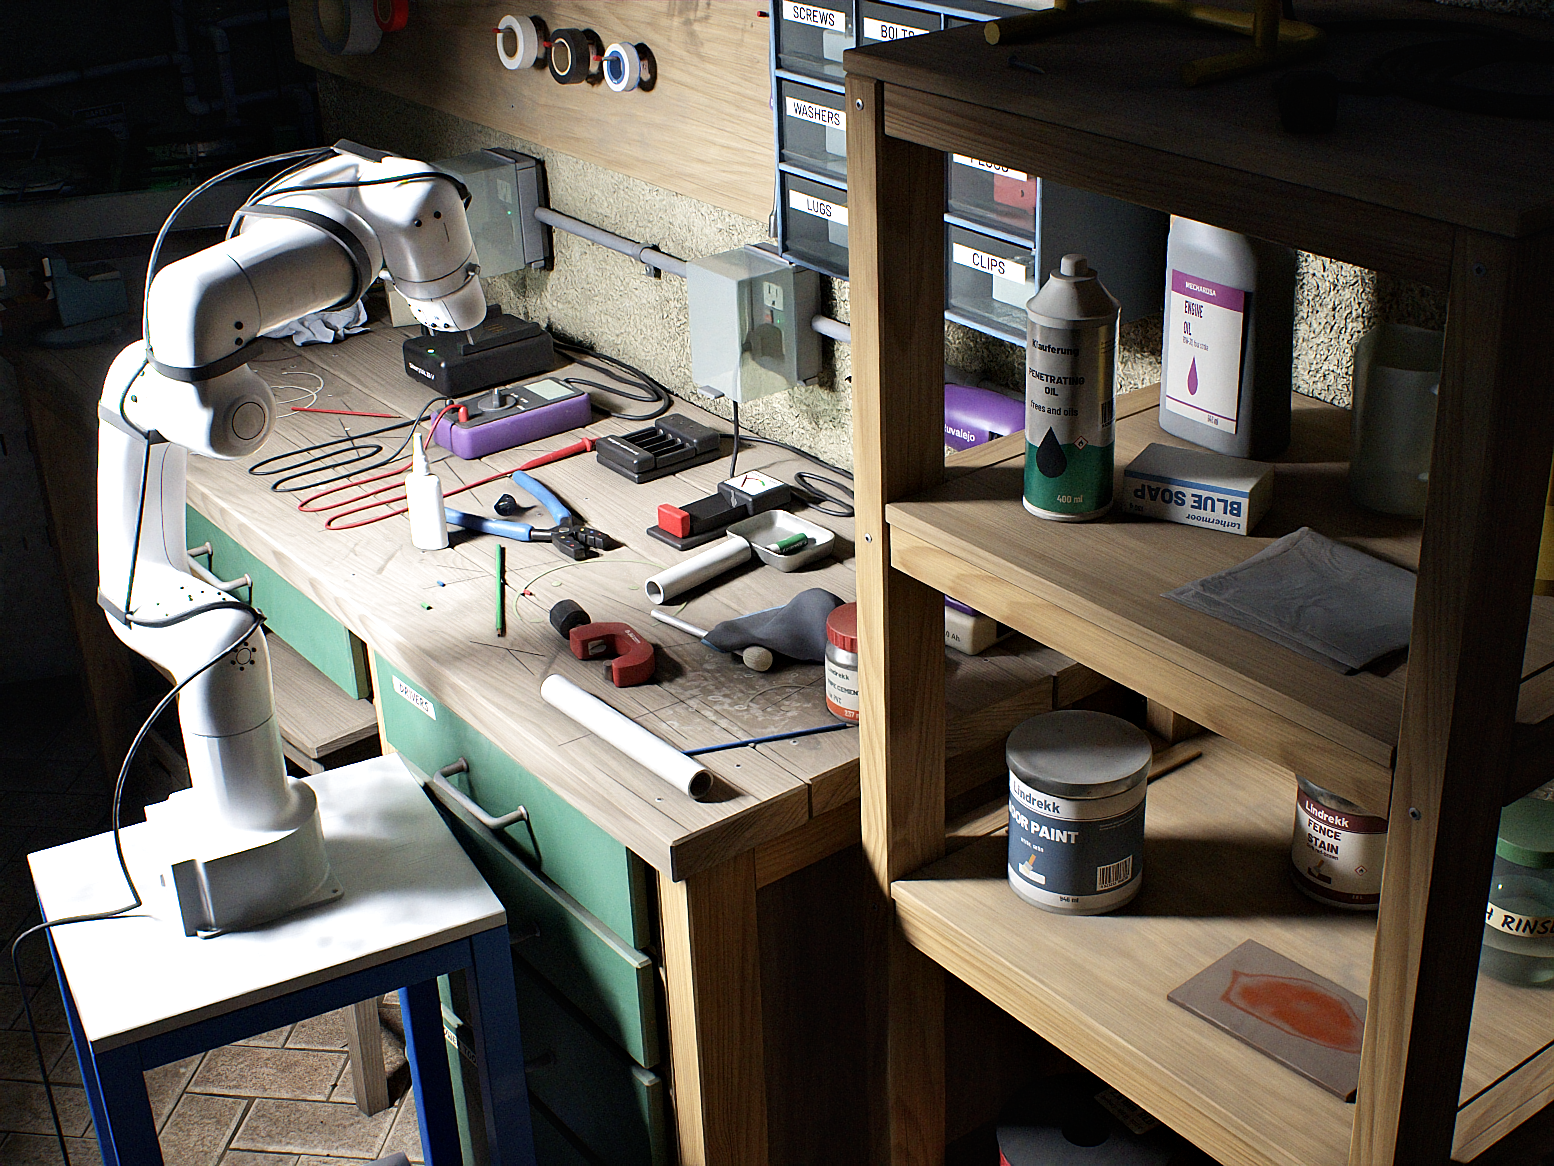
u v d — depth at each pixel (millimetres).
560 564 2073
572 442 2361
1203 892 1646
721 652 1865
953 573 1487
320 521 2189
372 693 2145
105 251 3199
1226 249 1514
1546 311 1060
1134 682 1362
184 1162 2610
